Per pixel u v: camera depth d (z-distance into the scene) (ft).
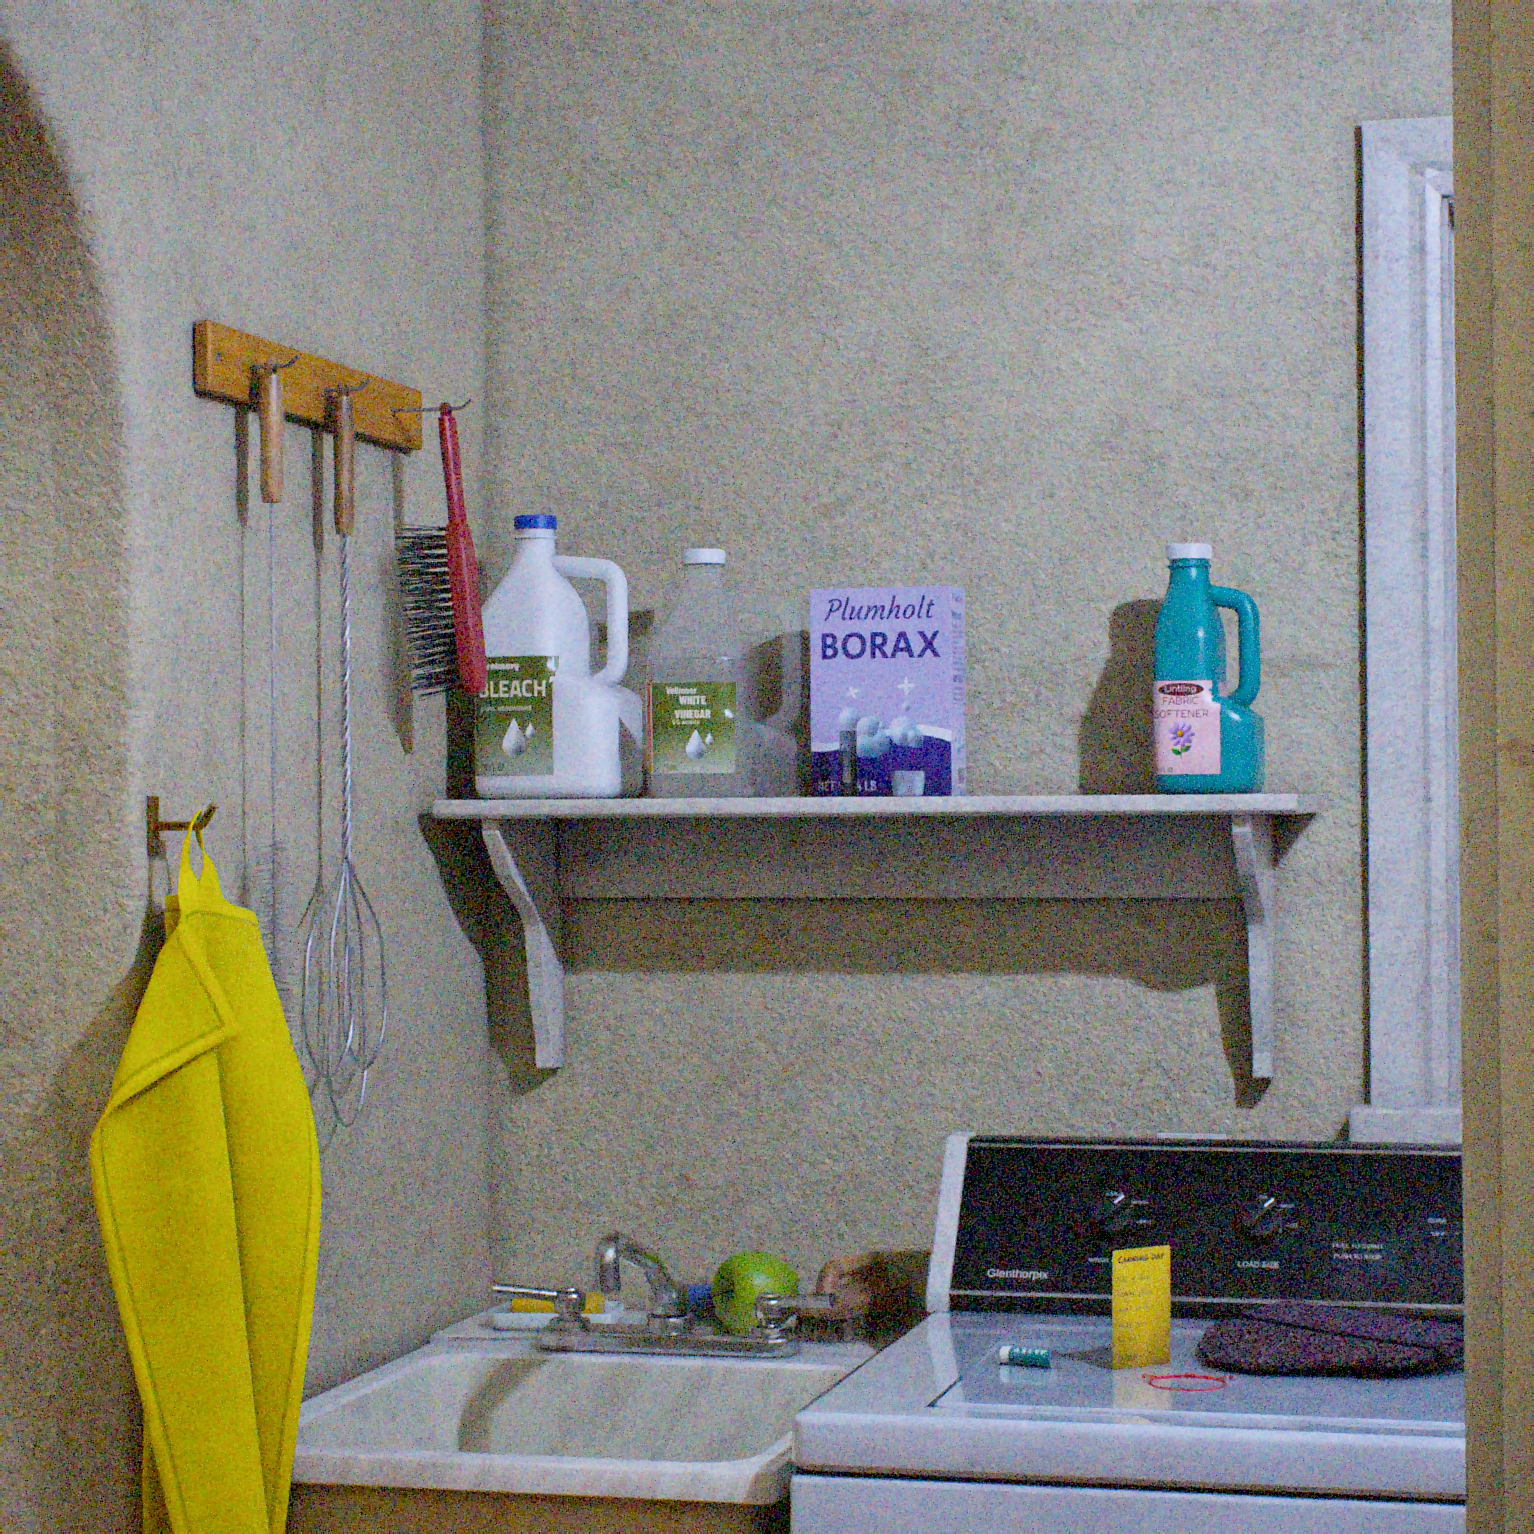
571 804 10.904
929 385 11.394
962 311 11.367
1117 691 11.226
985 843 11.266
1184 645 10.632
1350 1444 8.314
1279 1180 10.376
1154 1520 8.437
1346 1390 8.892
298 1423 9.601
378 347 10.778
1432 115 10.984
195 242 9.405
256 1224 9.074
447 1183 11.331
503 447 11.771
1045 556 11.290
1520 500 2.667
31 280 8.934
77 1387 9.039
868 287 11.449
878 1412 8.672
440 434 10.653
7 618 9.109
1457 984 11.120
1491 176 2.798
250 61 9.796
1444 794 10.920
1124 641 11.221
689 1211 11.580
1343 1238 10.212
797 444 11.507
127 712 9.027
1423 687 10.941
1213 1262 10.254
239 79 9.716
